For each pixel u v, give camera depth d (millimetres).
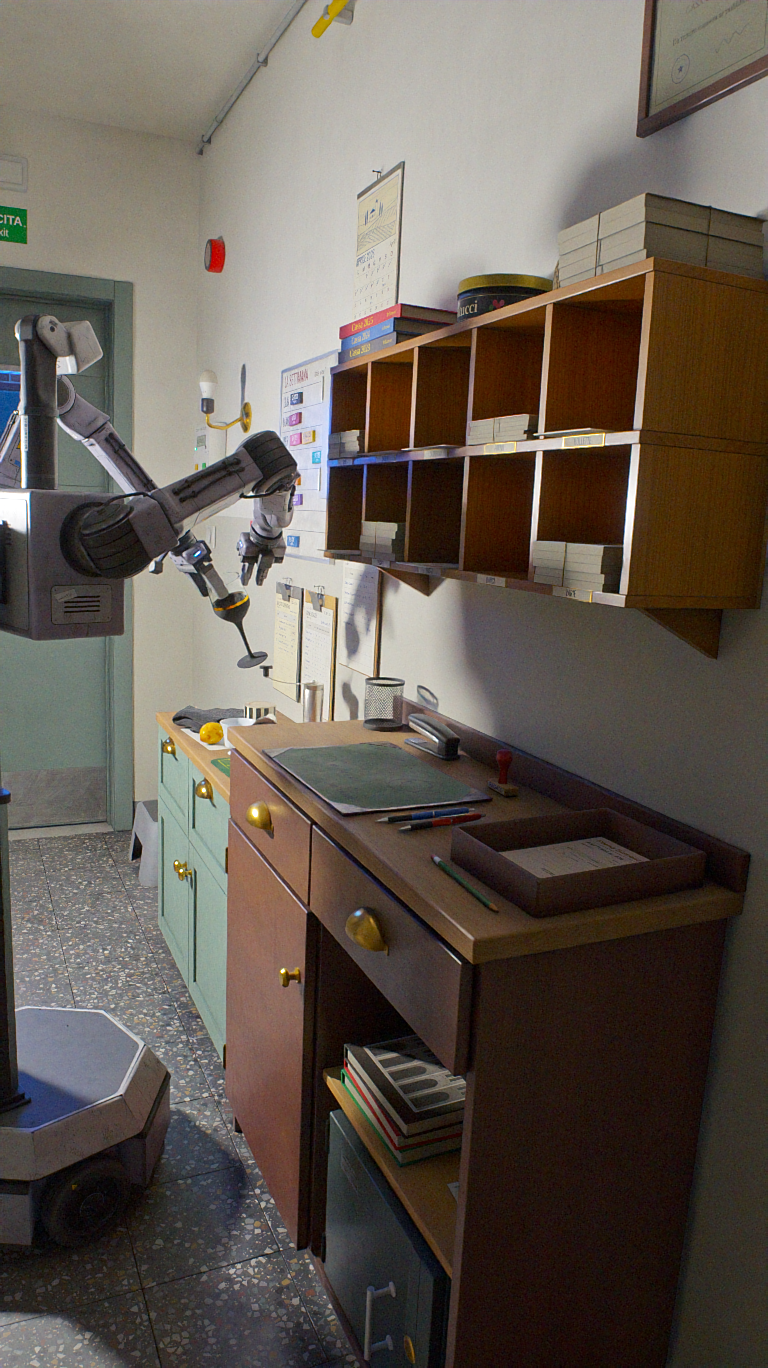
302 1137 1514
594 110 1329
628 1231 1158
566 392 1135
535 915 1015
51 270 3348
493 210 1593
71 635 1539
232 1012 1888
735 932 1137
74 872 3371
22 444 1596
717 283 977
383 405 1622
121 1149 1735
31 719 3713
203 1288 1579
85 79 2967
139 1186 1741
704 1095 1193
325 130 2300
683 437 994
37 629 1497
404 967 1121
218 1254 1656
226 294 3192
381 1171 1321
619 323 1148
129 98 3102
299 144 2477
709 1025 1147
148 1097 1781
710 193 1130
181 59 2812
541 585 1146
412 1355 1187
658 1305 1211
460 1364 1081
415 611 1924
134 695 3759
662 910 1063
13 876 3305
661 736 1251
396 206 1927
